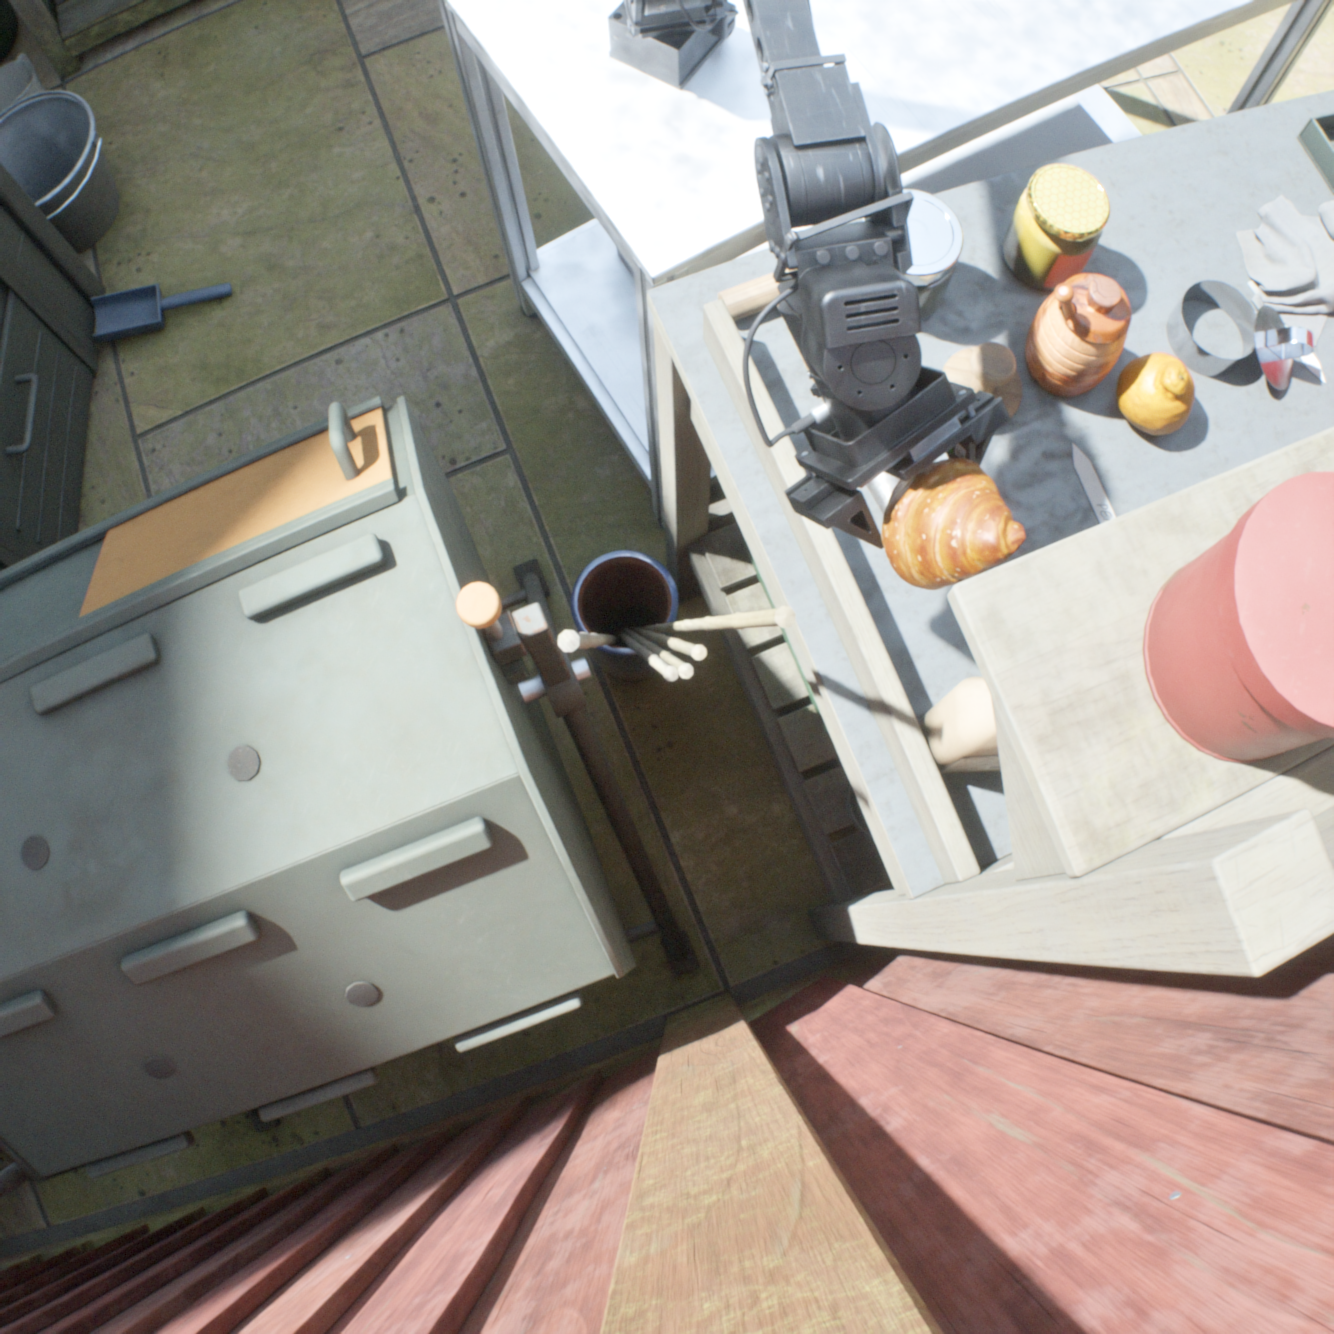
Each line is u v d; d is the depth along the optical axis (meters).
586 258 1.856
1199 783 0.538
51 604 1.027
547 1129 1.176
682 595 1.859
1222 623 0.455
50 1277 1.264
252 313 2.018
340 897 0.924
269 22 2.154
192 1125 1.012
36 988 0.895
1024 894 0.629
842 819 1.533
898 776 0.962
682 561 1.686
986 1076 0.629
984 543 0.726
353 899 0.909
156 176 2.085
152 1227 1.581
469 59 1.322
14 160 1.949
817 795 1.540
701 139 1.163
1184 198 1.063
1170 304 1.039
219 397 1.992
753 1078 0.824
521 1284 0.599
